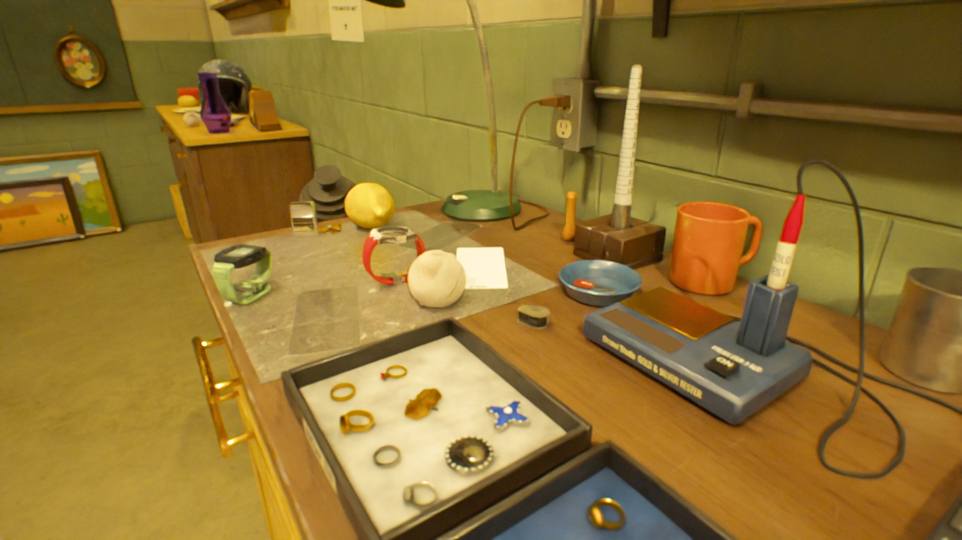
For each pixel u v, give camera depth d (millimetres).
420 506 319
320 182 1126
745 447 382
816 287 603
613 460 349
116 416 1754
